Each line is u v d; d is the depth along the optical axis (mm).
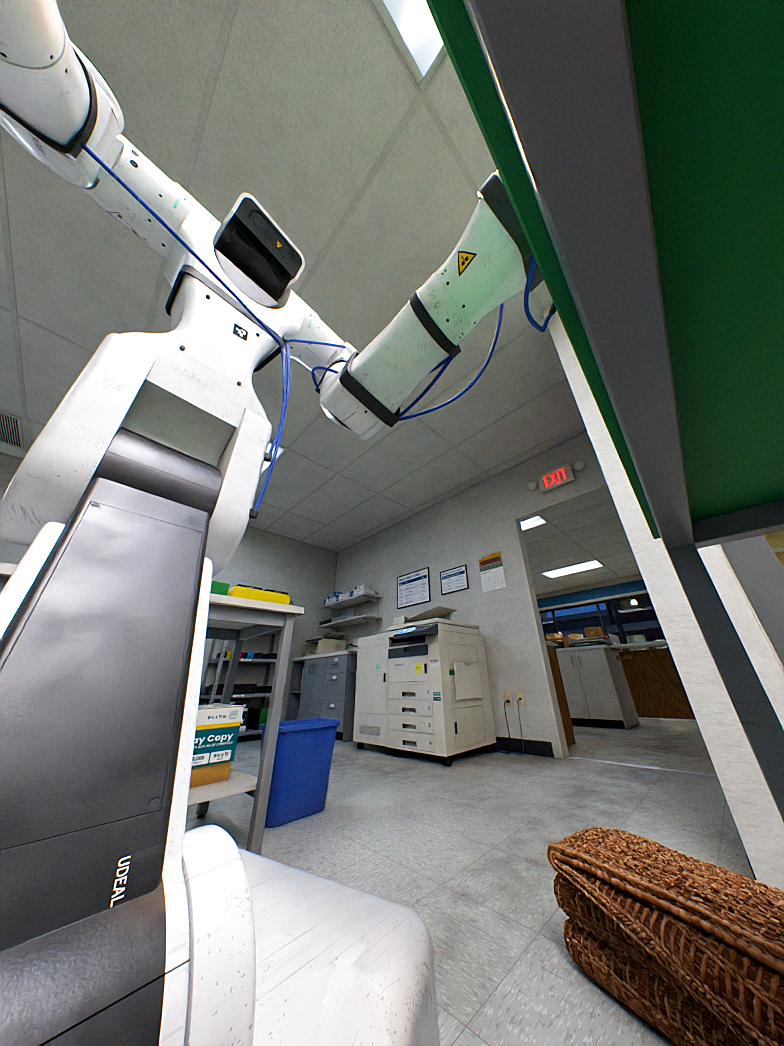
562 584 8057
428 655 2578
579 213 135
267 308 532
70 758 181
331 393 436
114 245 1682
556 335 1889
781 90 129
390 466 3468
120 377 344
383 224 1633
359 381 423
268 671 4181
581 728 3696
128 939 151
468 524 3723
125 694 216
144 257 1732
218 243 532
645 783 1763
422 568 4036
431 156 1426
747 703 396
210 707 1296
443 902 863
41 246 1678
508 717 2722
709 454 343
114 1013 134
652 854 654
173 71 1212
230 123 1328
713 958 477
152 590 274
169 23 1124
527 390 2599
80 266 1762
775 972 440
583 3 93
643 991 551
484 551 3441
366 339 2178
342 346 632
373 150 1405
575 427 2995
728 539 471
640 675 3833
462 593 3473
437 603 3680
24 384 2427
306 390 2543
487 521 3539
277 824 1357
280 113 1308
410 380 424
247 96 1268
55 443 290
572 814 1393
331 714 3480
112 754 194
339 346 625
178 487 359
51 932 144
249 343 493
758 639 949
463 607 3406
